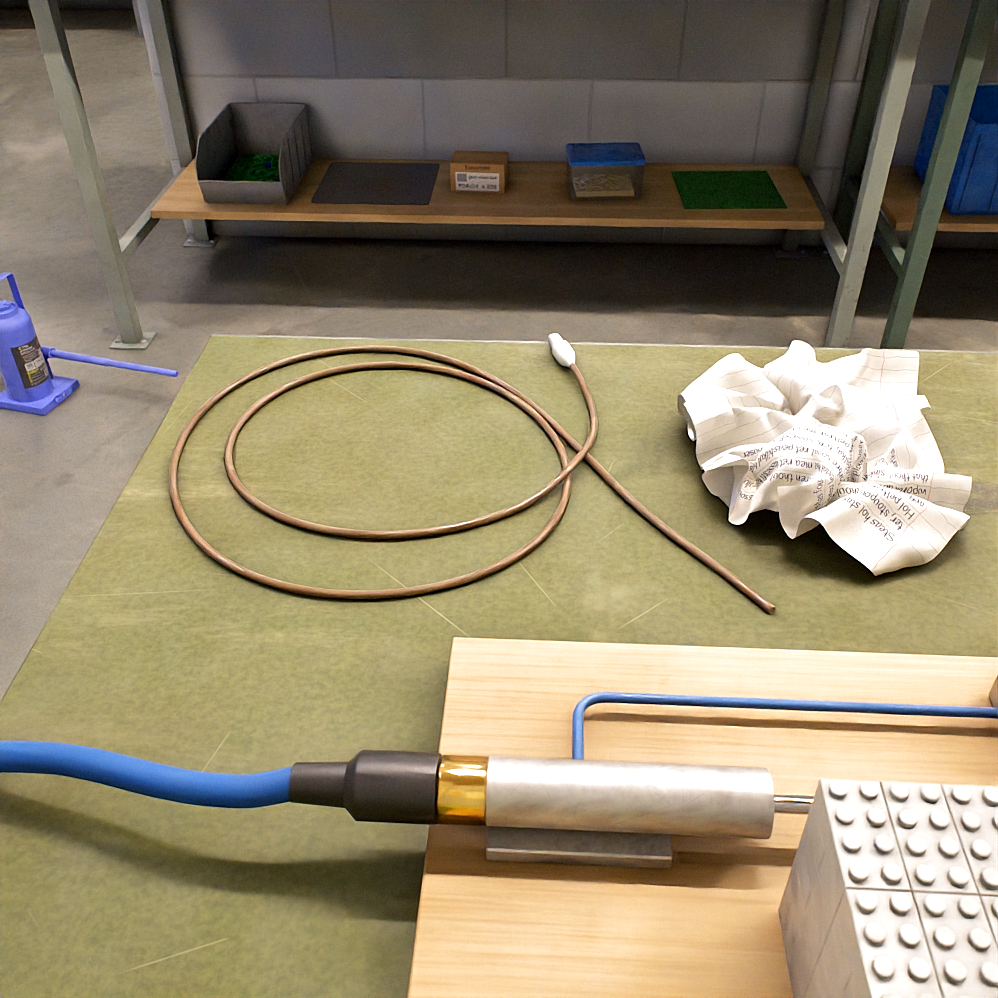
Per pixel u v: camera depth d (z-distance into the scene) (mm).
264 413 561
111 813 357
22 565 1809
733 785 314
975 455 525
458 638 403
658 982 294
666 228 2859
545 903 313
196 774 331
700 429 505
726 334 2464
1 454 2082
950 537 455
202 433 546
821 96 2571
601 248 2865
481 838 331
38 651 419
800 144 2673
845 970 243
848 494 462
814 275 2718
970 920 238
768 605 433
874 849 252
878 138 2036
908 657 393
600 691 381
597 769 319
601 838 324
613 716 371
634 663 392
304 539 475
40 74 4277
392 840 348
